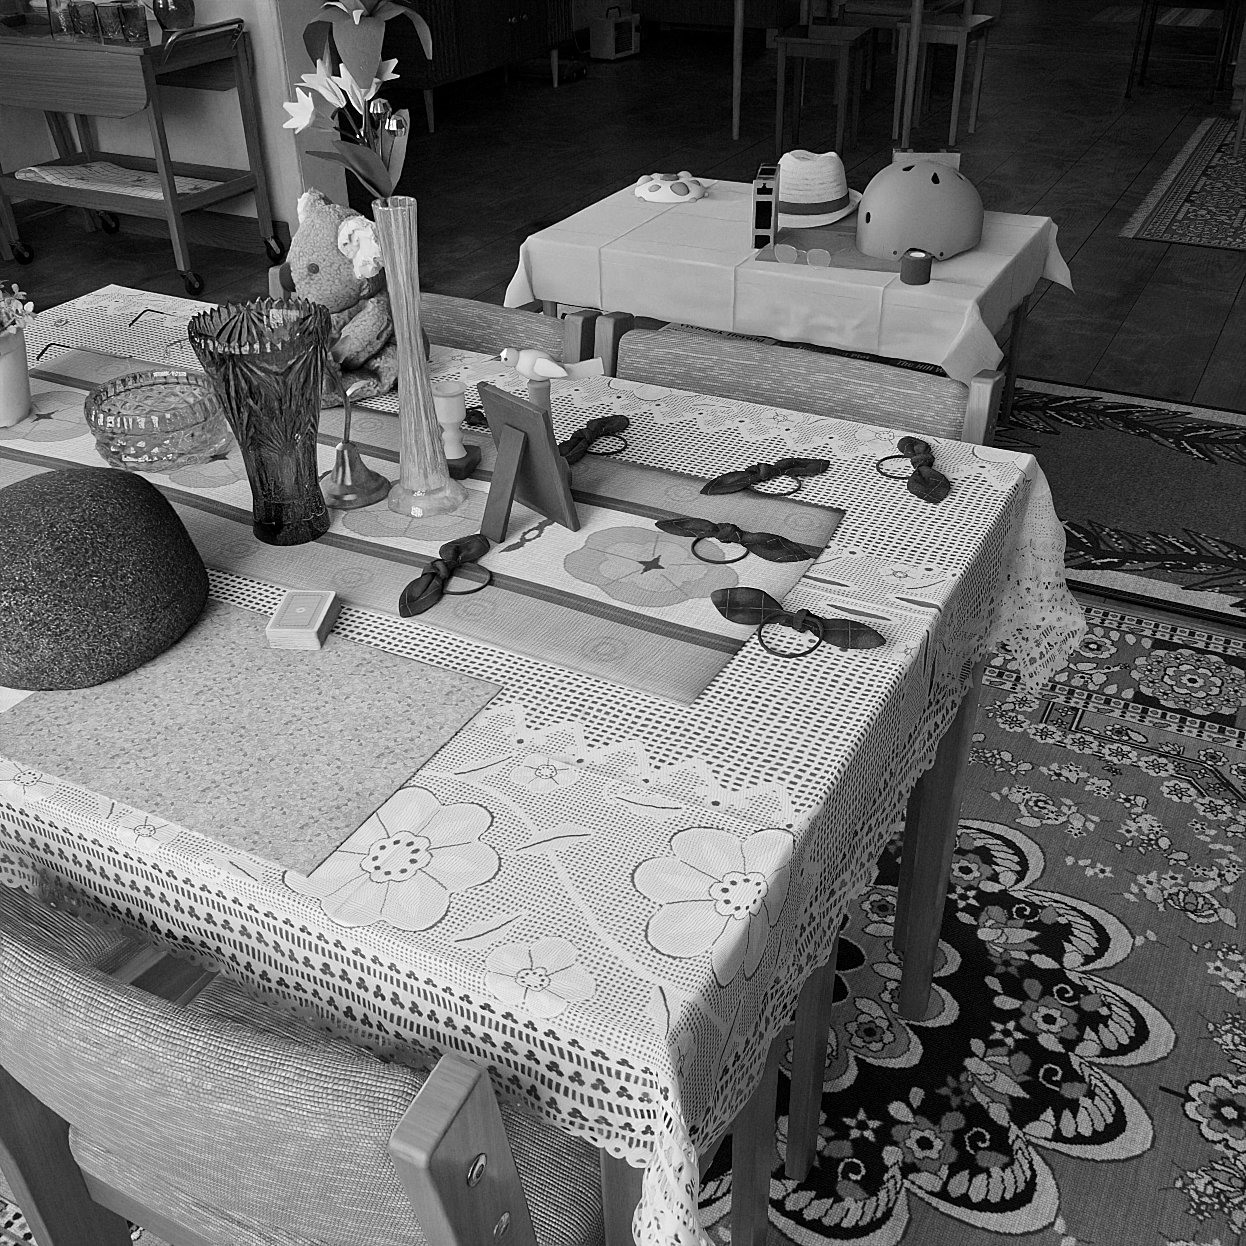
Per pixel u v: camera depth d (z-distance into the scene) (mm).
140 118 4399
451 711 951
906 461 1286
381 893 800
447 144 5676
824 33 5176
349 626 1055
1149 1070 1590
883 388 1446
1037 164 5222
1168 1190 1456
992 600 1342
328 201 1428
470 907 789
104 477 1015
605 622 1048
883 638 1004
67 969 739
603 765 900
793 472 1257
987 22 5399
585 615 1057
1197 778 2044
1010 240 2790
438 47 5673
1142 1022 1650
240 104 4055
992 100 6233
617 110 6189
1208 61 6941
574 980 740
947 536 1159
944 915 1810
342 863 823
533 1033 736
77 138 4573
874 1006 1679
